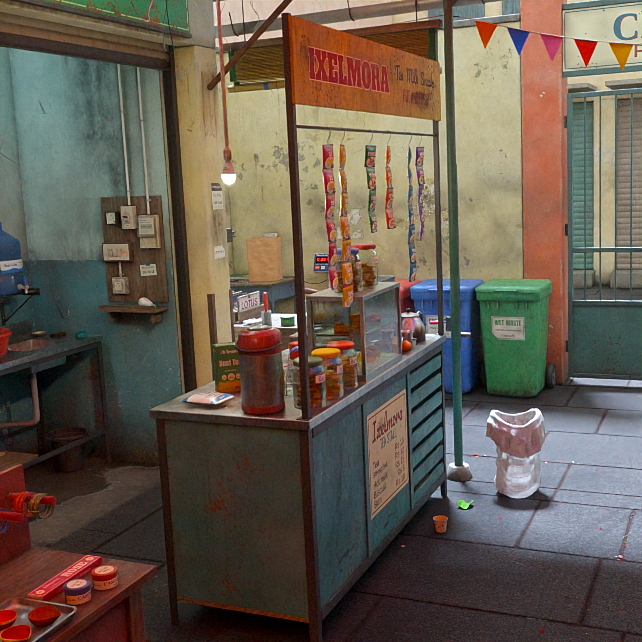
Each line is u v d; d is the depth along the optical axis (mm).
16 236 5633
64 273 5644
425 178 7289
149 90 5196
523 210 7023
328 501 3378
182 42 4937
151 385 5516
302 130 7646
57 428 5863
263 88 5238
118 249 5376
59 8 3956
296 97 3012
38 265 5715
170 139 5179
